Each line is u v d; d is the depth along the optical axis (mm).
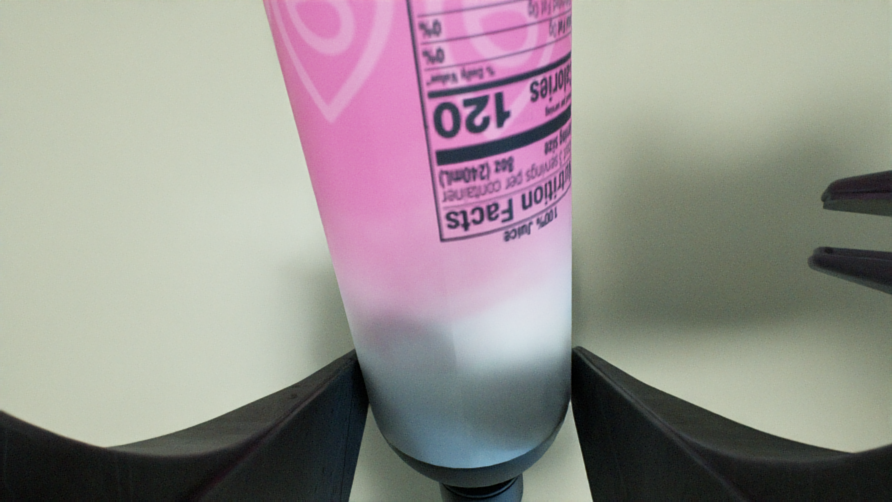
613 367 115
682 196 231
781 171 235
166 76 214
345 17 74
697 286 231
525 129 85
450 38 74
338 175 90
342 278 107
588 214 228
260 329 216
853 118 238
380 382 116
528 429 118
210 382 215
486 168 85
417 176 84
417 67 75
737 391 233
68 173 211
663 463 79
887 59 239
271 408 88
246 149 216
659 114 230
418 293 96
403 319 100
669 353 230
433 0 71
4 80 209
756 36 234
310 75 82
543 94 85
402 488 221
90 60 212
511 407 112
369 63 76
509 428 115
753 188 234
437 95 78
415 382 109
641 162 230
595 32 228
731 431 75
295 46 81
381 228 91
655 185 230
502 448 117
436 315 98
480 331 100
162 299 213
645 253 230
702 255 232
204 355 215
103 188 212
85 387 211
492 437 115
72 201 211
